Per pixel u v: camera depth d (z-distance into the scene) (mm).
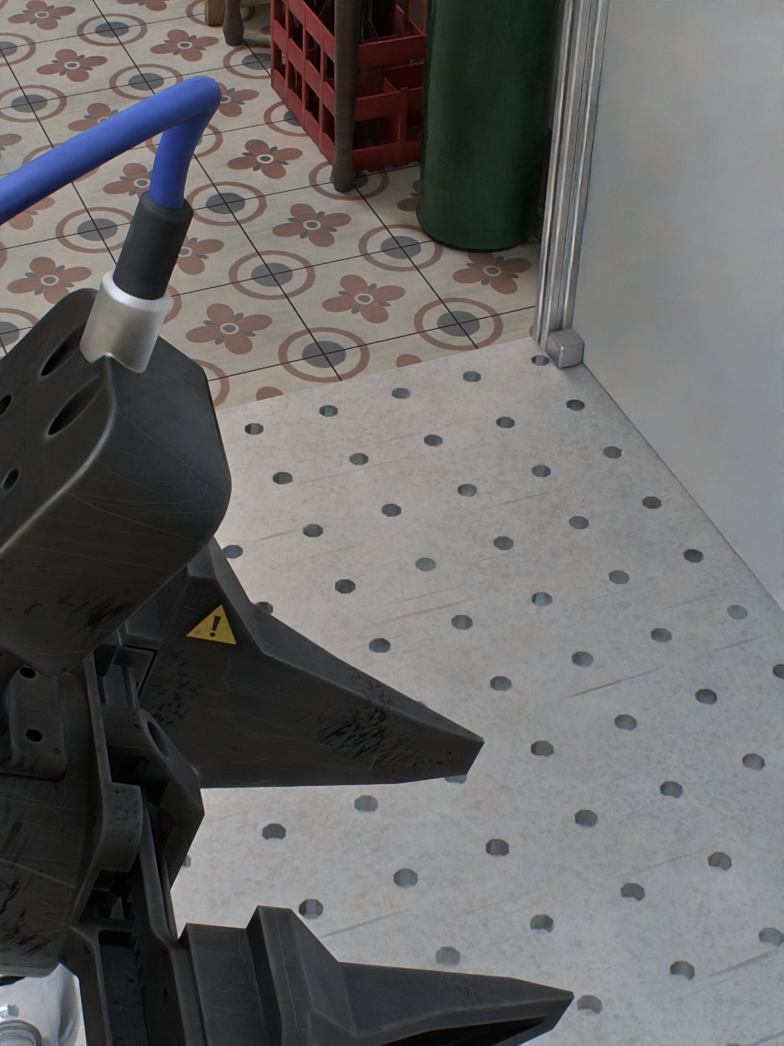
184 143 268
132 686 381
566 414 1218
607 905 926
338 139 2766
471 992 340
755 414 1064
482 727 1013
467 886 933
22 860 317
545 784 984
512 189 2647
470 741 409
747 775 993
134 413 277
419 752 407
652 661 1054
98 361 284
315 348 2527
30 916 321
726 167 1028
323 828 958
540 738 1009
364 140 2941
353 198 2812
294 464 1172
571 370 1254
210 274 2650
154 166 271
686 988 890
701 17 1012
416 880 942
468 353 1264
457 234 2696
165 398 290
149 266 277
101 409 276
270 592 1086
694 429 1136
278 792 975
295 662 392
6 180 245
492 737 1008
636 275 1158
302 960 302
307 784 410
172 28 3208
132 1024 316
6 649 291
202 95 262
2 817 316
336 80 2703
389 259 2693
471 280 2660
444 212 2684
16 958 327
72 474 272
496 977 348
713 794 982
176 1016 295
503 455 1185
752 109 988
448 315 2594
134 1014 318
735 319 1059
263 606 1083
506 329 2575
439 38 2521
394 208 2795
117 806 315
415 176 2865
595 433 1205
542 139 2636
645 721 1020
